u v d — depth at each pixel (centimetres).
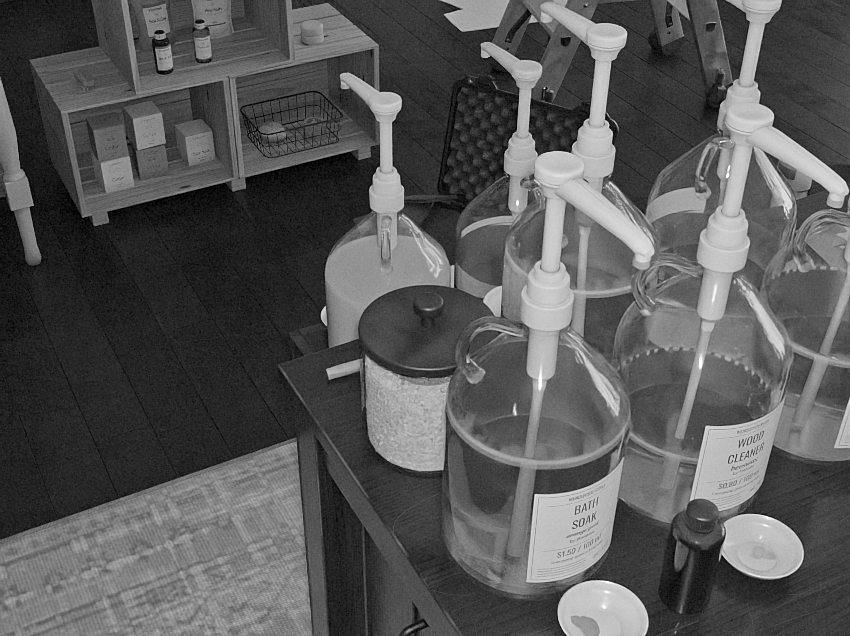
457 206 304.3
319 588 149.7
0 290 293.3
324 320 163.3
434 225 297.4
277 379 265.8
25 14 438.3
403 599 132.7
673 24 405.8
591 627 101.0
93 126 311.9
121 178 321.8
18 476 239.9
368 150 348.8
